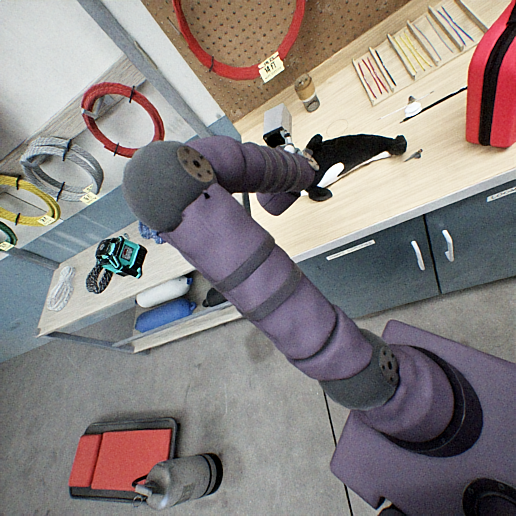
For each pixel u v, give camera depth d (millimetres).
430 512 481
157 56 1072
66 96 1156
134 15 978
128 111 1220
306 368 382
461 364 528
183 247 318
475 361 520
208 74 1113
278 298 336
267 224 1031
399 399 419
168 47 1053
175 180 287
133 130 1288
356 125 1000
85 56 1056
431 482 492
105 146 1239
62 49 1036
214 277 333
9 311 2540
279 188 524
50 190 1339
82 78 1110
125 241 1463
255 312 343
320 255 960
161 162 286
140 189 289
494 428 480
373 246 948
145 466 1838
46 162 1383
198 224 303
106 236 1851
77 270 1866
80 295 1727
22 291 2295
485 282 1293
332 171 903
